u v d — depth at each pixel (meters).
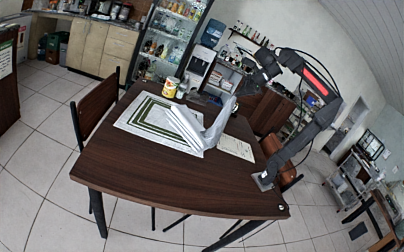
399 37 0.844
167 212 1.114
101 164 0.403
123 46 1.746
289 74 2.741
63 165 0.929
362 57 2.448
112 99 0.764
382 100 3.123
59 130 1.121
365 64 2.538
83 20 1.465
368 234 1.795
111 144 0.477
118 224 0.858
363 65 2.558
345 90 2.942
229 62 2.346
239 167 0.691
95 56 1.787
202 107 1.009
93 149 0.424
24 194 0.551
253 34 2.337
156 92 0.901
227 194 0.537
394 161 2.526
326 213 1.903
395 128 2.710
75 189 0.862
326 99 0.451
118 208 0.949
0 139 0.592
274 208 0.568
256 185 0.640
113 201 0.969
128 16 2.016
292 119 3.313
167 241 0.924
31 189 0.618
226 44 2.286
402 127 2.440
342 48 2.389
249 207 0.526
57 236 0.542
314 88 0.469
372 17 1.098
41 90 1.290
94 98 0.551
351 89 2.926
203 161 0.623
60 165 0.911
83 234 0.668
